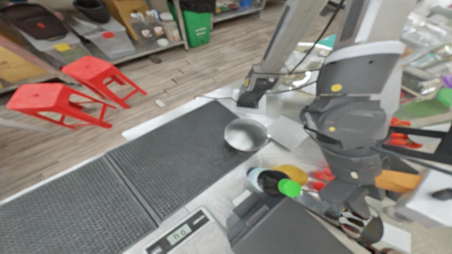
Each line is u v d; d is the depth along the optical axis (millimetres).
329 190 181
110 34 1153
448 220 108
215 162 380
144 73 1516
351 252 234
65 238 282
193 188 351
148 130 415
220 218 330
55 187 320
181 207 324
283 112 493
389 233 299
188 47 1788
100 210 308
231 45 1892
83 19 1129
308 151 432
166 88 1449
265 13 2401
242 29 2100
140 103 1336
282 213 251
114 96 1105
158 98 1381
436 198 120
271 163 403
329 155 177
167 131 409
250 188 367
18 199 304
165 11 1842
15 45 899
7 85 1112
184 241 291
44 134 1119
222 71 1642
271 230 237
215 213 334
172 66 1604
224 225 324
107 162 354
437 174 138
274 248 226
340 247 235
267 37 2063
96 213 306
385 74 117
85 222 296
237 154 403
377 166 159
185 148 390
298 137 426
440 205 117
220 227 309
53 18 979
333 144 161
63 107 835
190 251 279
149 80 1477
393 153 133
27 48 1313
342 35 130
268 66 299
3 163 999
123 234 293
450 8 989
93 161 352
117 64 1541
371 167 159
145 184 345
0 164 995
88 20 1144
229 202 347
